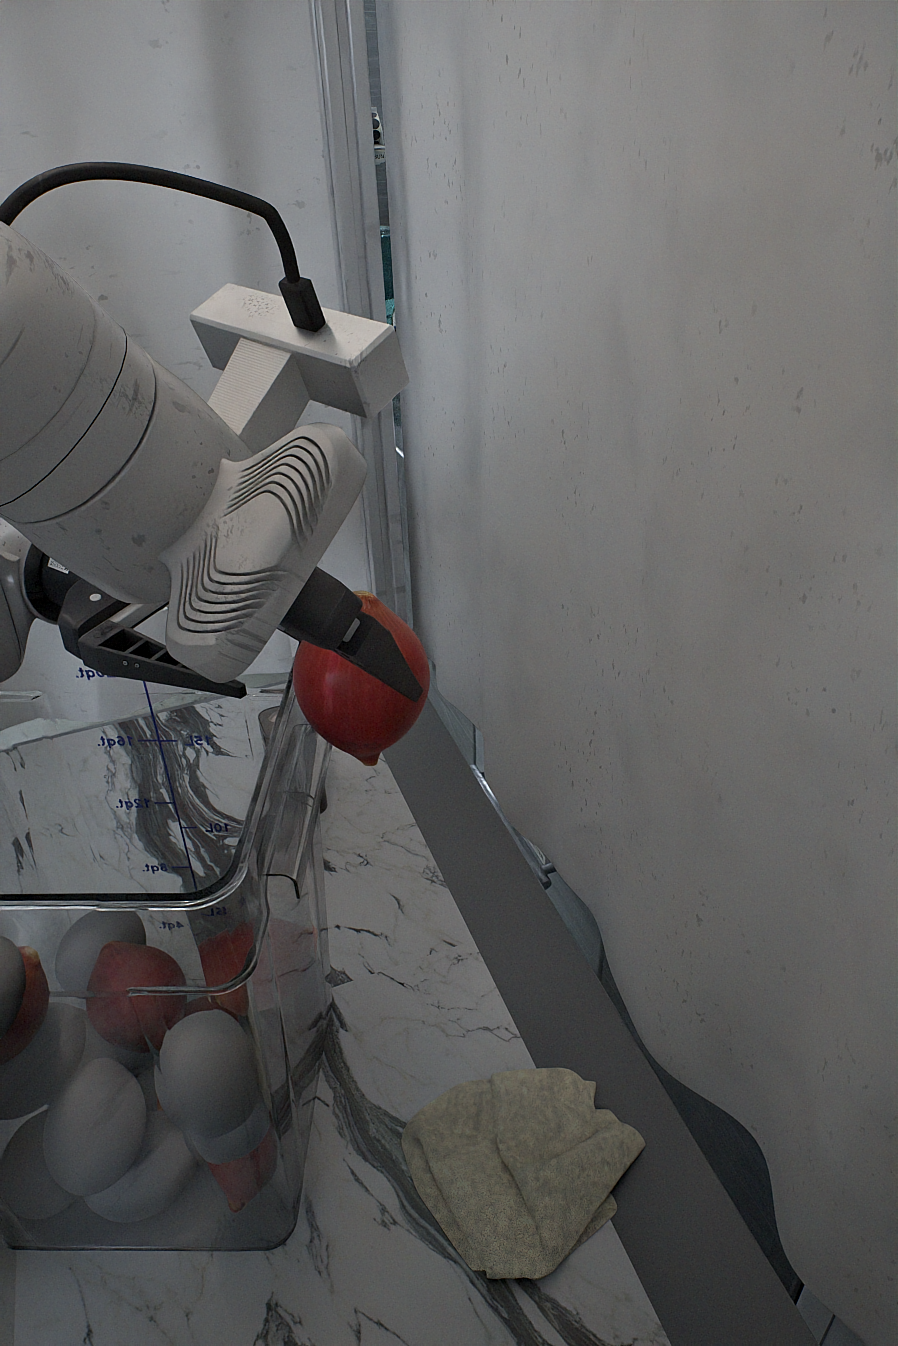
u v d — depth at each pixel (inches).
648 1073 29.06
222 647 11.01
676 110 18.41
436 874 35.90
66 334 9.72
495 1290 24.20
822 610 18.10
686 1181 26.39
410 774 40.96
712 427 18.88
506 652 34.26
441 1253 24.94
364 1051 29.82
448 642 43.15
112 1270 24.92
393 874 35.97
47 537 11.27
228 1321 23.85
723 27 16.14
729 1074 27.01
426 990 31.61
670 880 25.47
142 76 32.75
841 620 17.82
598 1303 23.90
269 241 37.05
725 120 16.51
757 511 18.53
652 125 19.43
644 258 20.82
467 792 39.87
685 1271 24.55
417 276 34.64
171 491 11.30
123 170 11.52
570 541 28.30
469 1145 26.95
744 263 16.94
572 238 23.88
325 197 36.39
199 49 32.44
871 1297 22.25
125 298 36.34
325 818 38.65
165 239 35.69
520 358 27.72
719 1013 26.01
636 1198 26.05
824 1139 21.72
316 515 11.35
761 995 24.41
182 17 31.85
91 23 31.56
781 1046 24.44
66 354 9.73
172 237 35.70
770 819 21.47
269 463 11.62
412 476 42.86
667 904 25.98
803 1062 23.11
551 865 52.88
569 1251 24.79
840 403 16.22
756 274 16.79
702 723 22.10
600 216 22.55
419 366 36.76
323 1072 29.28
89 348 10.02
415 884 35.52
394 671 15.78
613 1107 28.19
